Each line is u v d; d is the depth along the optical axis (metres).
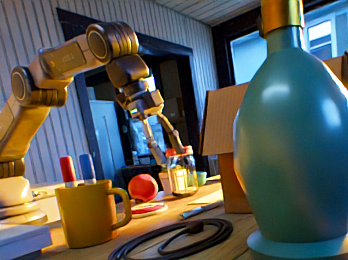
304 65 0.297
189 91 4.028
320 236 0.304
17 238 0.424
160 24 3.601
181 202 0.772
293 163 0.278
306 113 0.276
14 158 0.867
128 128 5.798
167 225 0.551
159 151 0.552
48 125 2.534
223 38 4.325
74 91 2.722
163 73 5.096
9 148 0.816
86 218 0.479
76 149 2.701
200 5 3.758
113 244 0.481
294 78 0.291
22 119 0.727
